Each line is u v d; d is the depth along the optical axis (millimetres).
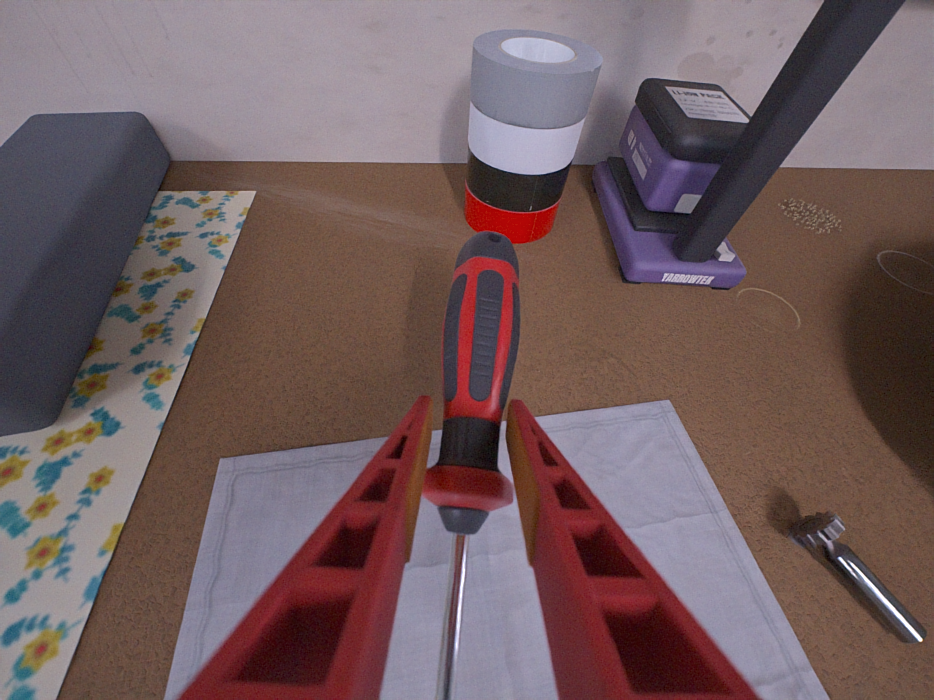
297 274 296
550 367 260
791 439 240
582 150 427
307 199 357
